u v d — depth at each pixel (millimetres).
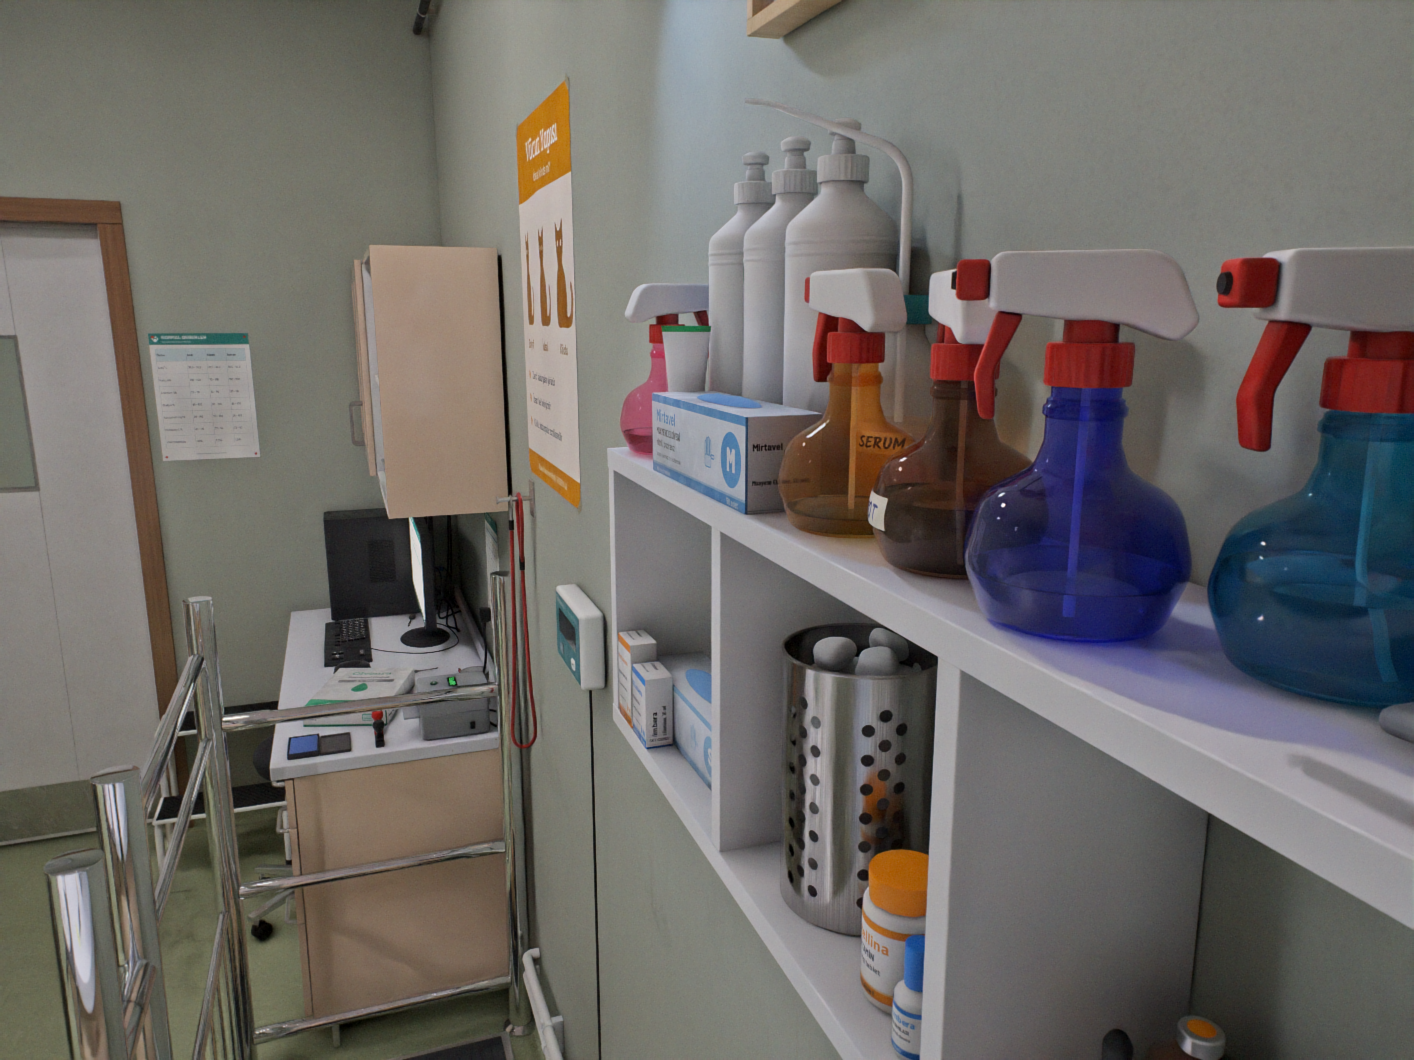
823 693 618
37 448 3396
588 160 1542
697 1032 1333
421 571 3100
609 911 1788
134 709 3655
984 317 464
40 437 3392
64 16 3130
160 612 3536
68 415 3406
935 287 518
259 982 2878
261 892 2382
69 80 3165
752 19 854
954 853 445
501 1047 2533
